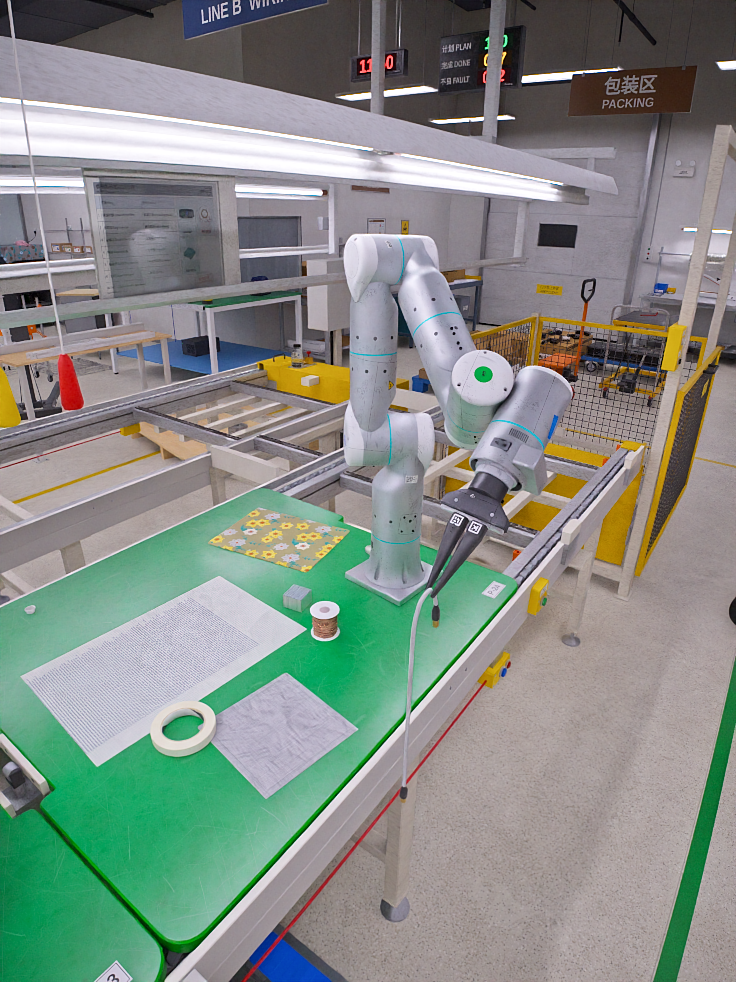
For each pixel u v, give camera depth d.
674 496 3.267
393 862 1.381
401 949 1.416
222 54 5.917
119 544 3.198
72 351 4.219
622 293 8.488
